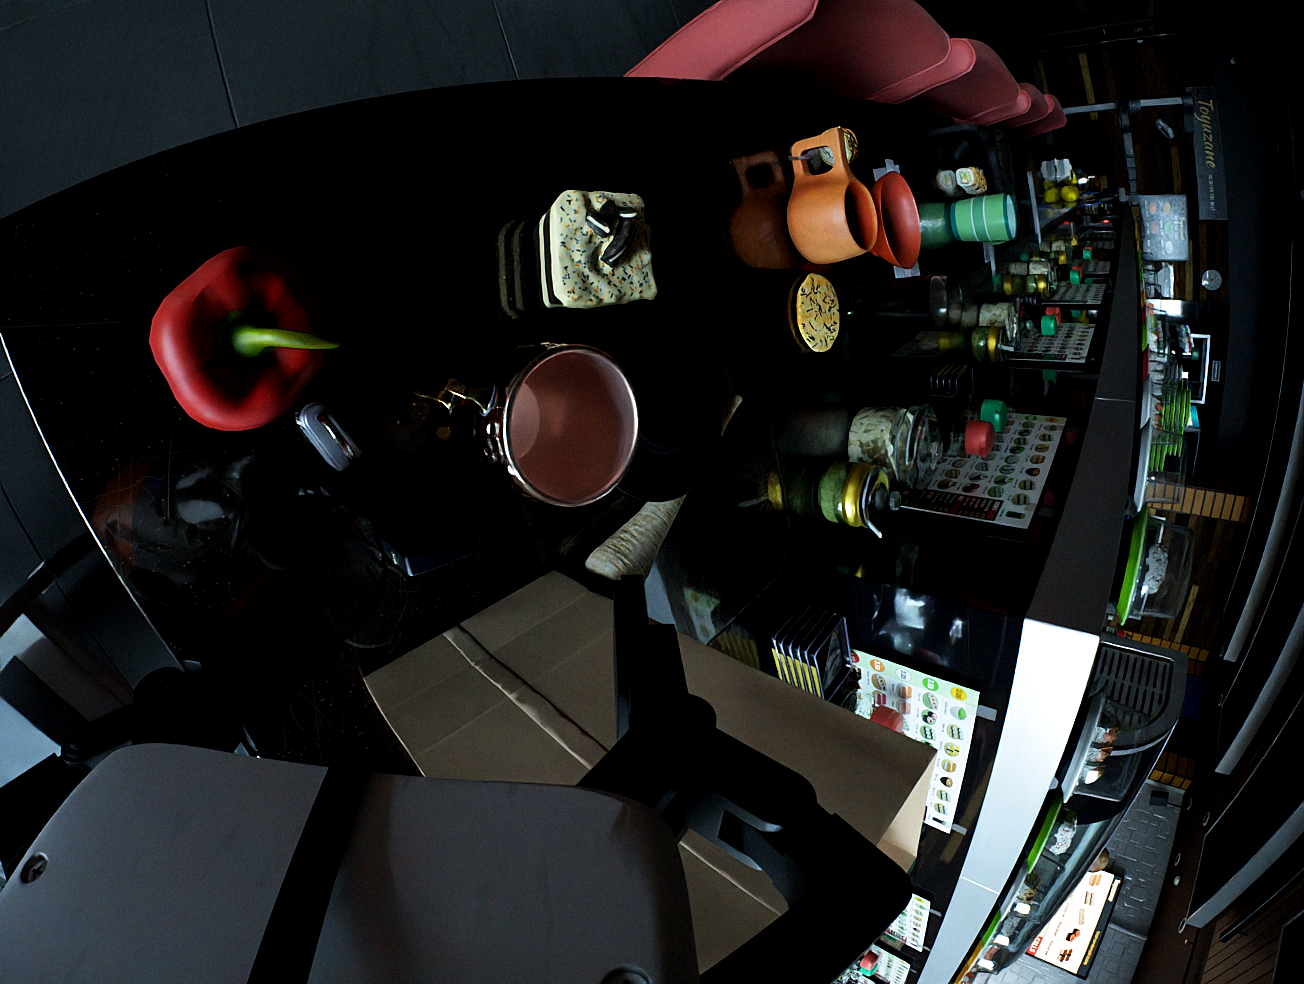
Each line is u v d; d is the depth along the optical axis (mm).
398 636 315
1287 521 3050
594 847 59
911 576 527
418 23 813
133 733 68
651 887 54
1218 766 3036
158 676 84
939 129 783
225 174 207
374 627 304
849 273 603
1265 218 3590
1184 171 4133
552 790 67
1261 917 1518
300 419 235
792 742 205
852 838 73
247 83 648
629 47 1148
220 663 90
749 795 80
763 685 239
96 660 513
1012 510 548
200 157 196
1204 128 3660
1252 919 1510
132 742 67
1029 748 446
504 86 299
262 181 221
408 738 245
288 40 668
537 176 329
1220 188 3869
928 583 509
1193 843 3365
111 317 184
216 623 98
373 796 62
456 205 297
